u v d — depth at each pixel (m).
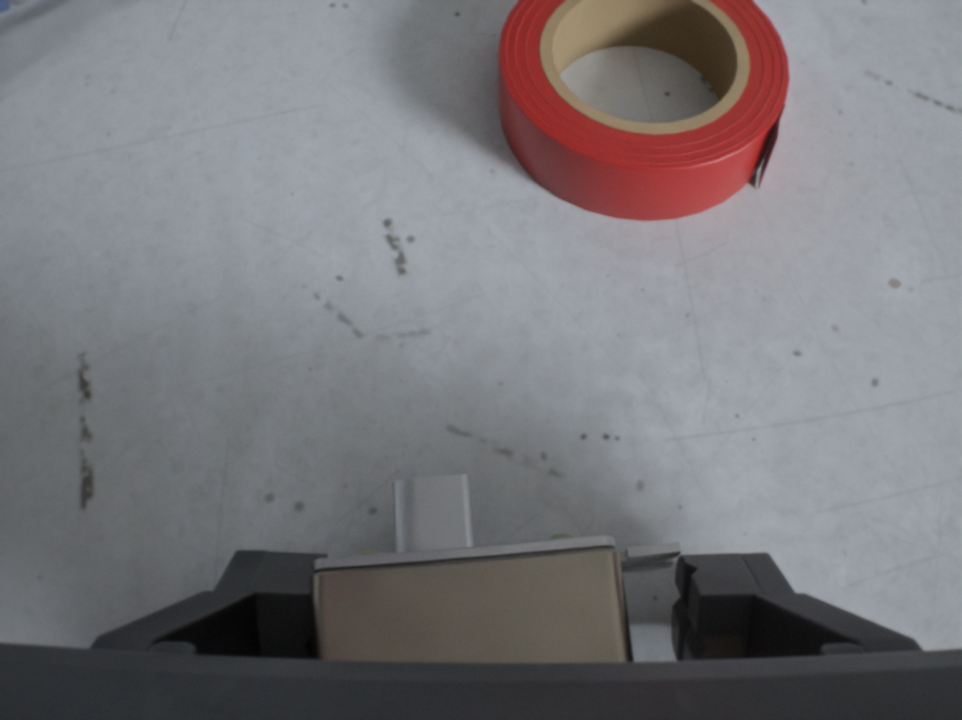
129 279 0.188
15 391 0.178
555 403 0.174
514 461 0.170
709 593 0.134
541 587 0.131
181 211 0.195
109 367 0.179
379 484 0.168
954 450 0.168
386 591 0.131
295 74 0.210
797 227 0.189
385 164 0.198
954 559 0.159
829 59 0.209
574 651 0.127
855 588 0.158
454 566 0.132
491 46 0.212
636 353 0.178
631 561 0.145
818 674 0.095
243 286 0.186
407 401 0.175
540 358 0.178
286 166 0.199
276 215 0.193
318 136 0.202
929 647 0.153
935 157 0.197
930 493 0.165
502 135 0.201
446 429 0.172
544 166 0.188
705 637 0.135
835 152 0.197
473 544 0.147
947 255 0.186
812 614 0.125
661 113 0.203
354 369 0.178
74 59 0.215
